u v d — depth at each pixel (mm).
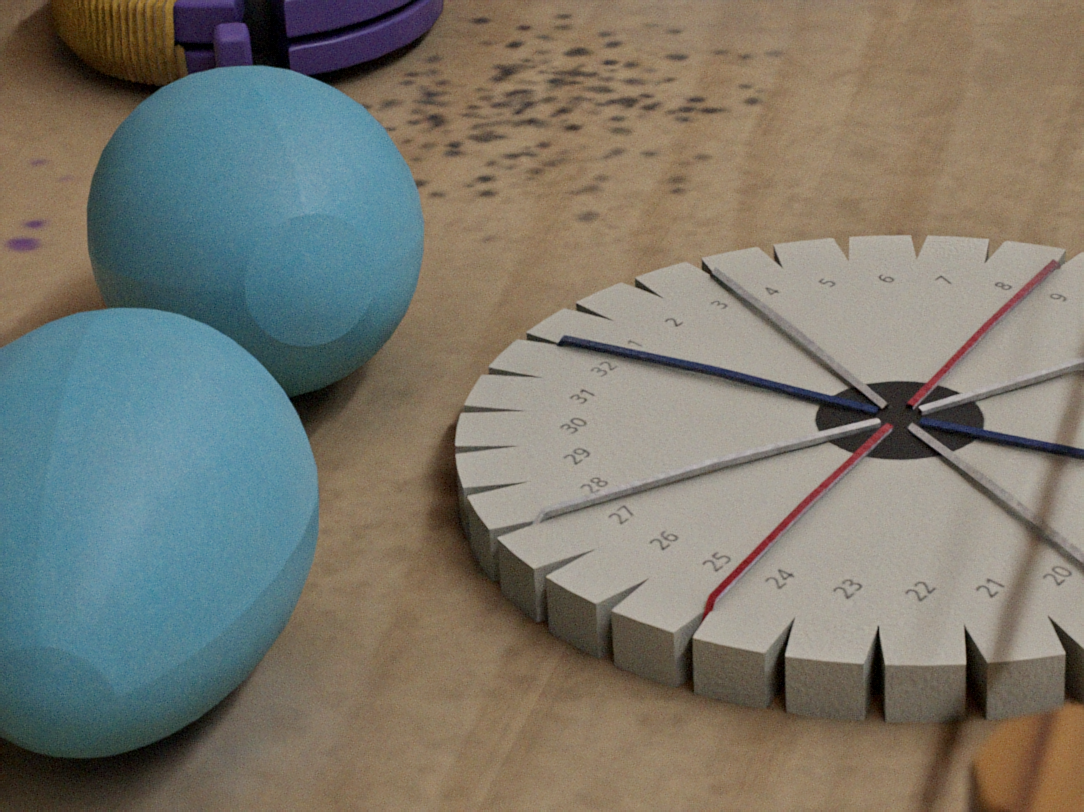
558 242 588
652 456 487
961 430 486
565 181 615
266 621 422
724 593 446
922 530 461
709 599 443
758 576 451
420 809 419
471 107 653
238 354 434
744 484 477
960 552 454
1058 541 453
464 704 442
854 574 450
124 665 401
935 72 657
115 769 432
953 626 436
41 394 415
